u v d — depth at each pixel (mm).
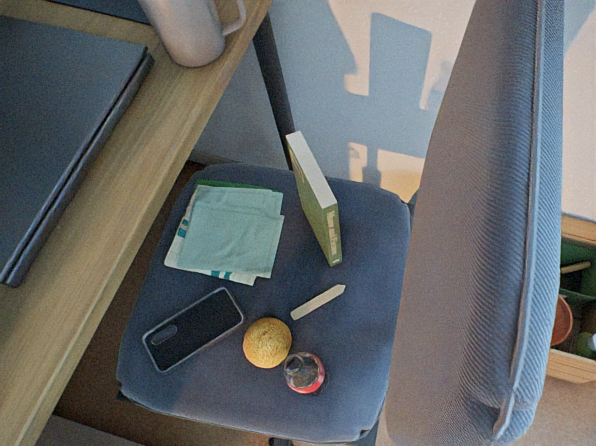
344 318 665
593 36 643
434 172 430
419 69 792
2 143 457
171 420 1076
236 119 1101
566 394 1110
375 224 727
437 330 258
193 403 618
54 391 401
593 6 604
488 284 190
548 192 197
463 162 278
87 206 461
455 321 221
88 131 464
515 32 239
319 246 709
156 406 624
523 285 181
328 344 649
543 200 195
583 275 1204
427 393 256
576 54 677
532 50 228
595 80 709
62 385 409
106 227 452
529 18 237
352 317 666
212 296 672
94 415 1078
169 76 530
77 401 1090
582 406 1099
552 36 234
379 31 742
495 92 236
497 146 216
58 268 434
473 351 190
